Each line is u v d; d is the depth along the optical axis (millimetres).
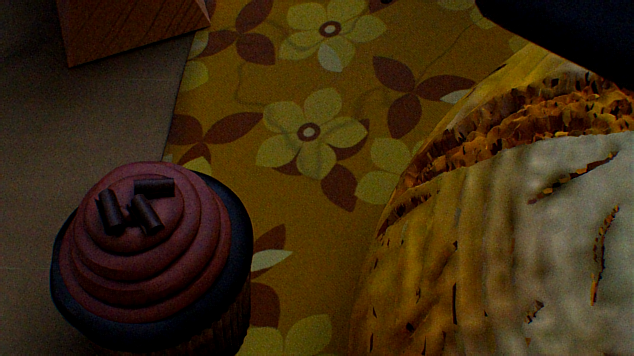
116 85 514
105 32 517
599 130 386
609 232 355
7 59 530
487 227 370
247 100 500
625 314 339
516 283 354
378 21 518
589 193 364
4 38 537
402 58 505
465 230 373
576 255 354
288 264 452
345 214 462
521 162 382
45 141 500
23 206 482
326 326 435
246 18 527
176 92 508
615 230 355
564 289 348
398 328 366
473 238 371
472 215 376
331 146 482
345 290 443
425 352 356
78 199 481
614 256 350
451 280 365
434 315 361
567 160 375
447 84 494
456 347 352
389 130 484
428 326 360
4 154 499
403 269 377
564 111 392
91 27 514
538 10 113
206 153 486
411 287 372
